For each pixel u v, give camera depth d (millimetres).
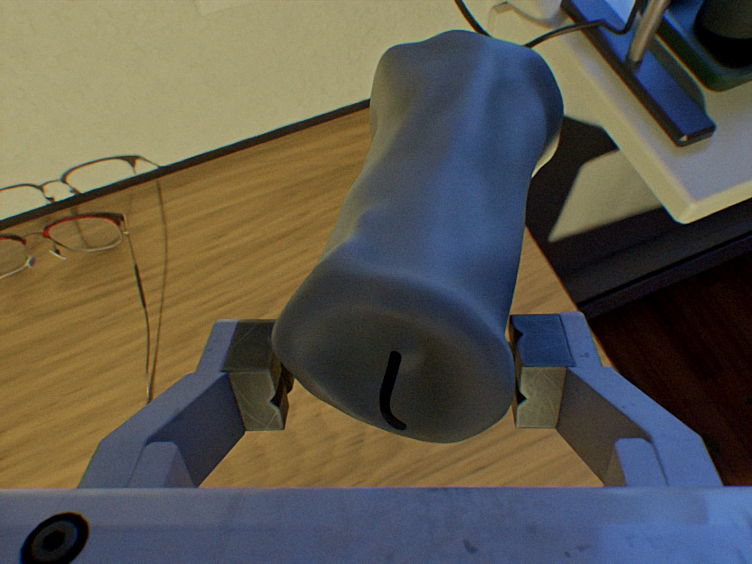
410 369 121
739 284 1329
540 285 441
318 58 473
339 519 80
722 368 1242
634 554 74
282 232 465
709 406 1207
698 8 450
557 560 74
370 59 495
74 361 419
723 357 1253
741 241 1208
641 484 90
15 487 381
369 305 101
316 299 105
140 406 404
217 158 519
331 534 78
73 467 386
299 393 407
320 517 81
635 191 949
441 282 103
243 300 439
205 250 458
